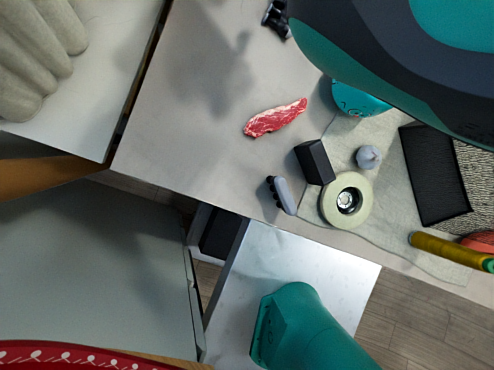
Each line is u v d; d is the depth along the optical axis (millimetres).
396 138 573
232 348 606
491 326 1827
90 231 660
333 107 531
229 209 507
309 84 514
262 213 524
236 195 507
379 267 674
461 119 119
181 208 1320
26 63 364
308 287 616
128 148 452
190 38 454
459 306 1788
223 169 494
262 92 494
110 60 457
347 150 549
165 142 465
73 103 452
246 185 509
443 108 120
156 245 733
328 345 456
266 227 590
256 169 510
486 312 1817
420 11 118
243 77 483
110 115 467
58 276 443
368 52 130
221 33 465
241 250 583
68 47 422
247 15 471
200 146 479
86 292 428
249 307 603
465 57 110
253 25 476
